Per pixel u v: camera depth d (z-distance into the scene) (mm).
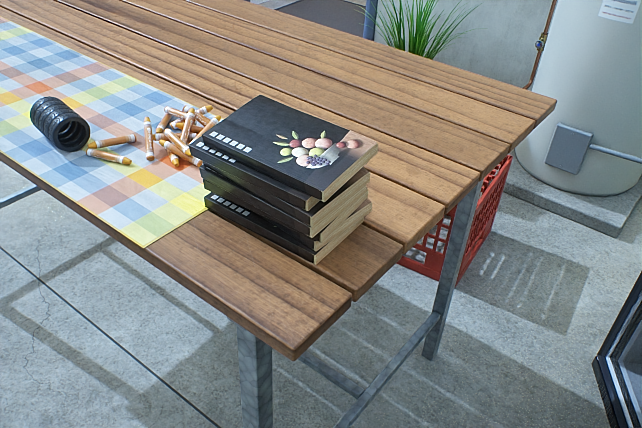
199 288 625
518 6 2373
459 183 803
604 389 1421
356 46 1193
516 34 2432
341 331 1566
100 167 794
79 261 1739
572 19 1808
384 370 1250
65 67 1047
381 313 1625
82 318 1562
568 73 1870
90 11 1289
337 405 1382
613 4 1684
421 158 852
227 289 620
